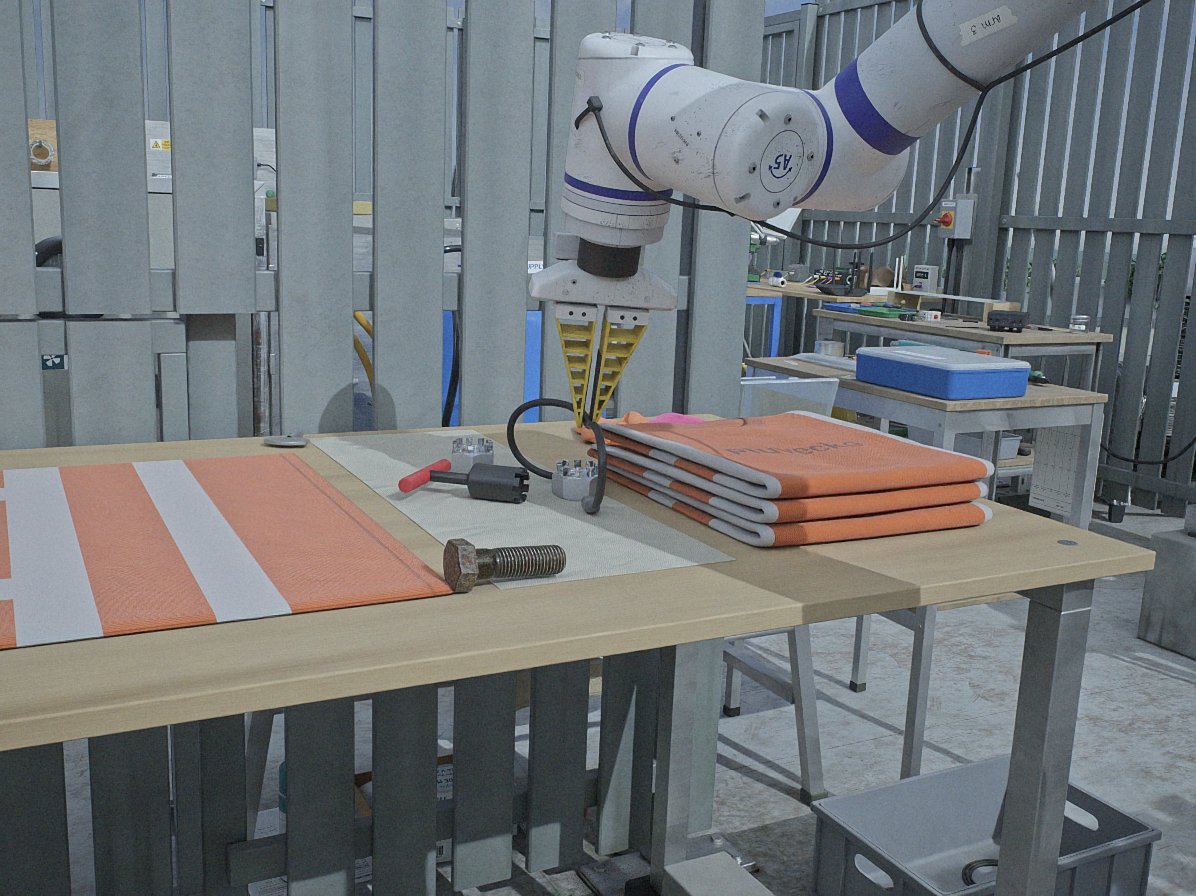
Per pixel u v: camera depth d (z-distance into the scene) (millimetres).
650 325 1670
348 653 751
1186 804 2266
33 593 825
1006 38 867
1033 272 4670
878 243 942
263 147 5869
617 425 1255
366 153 6502
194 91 1331
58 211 2954
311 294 1437
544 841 1760
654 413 1702
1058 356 4585
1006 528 1132
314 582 874
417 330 1510
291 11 1362
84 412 1343
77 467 1207
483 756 1681
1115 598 3531
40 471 1184
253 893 1850
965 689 2788
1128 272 4289
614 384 1132
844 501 1046
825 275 5313
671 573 946
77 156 1288
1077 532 1128
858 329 4244
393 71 1430
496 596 873
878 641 3085
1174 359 4138
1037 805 1112
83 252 1310
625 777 1807
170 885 1501
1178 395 4130
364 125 6467
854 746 2460
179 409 1409
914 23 905
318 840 1586
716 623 850
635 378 1676
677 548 1014
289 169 1396
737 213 918
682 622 836
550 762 1737
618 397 1672
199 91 1333
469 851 1702
